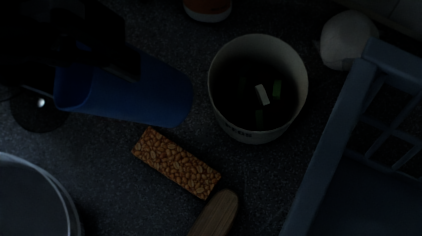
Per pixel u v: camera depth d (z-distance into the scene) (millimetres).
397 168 666
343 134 460
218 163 696
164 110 422
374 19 725
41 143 681
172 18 706
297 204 453
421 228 705
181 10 707
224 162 697
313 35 718
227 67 679
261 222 695
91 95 368
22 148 679
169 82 418
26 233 670
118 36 328
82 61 340
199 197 679
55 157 681
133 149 675
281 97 674
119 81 382
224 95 673
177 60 702
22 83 386
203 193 677
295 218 452
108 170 685
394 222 703
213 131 699
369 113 716
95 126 688
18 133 680
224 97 673
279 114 674
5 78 354
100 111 393
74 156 683
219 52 621
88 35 302
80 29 294
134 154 676
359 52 661
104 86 372
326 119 711
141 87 398
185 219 688
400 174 680
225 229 655
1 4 282
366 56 467
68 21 285
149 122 432
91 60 339
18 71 380
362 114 573
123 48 331
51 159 681
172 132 695
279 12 717
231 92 669
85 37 304
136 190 686
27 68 386
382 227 701
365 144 713
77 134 685
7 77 358
